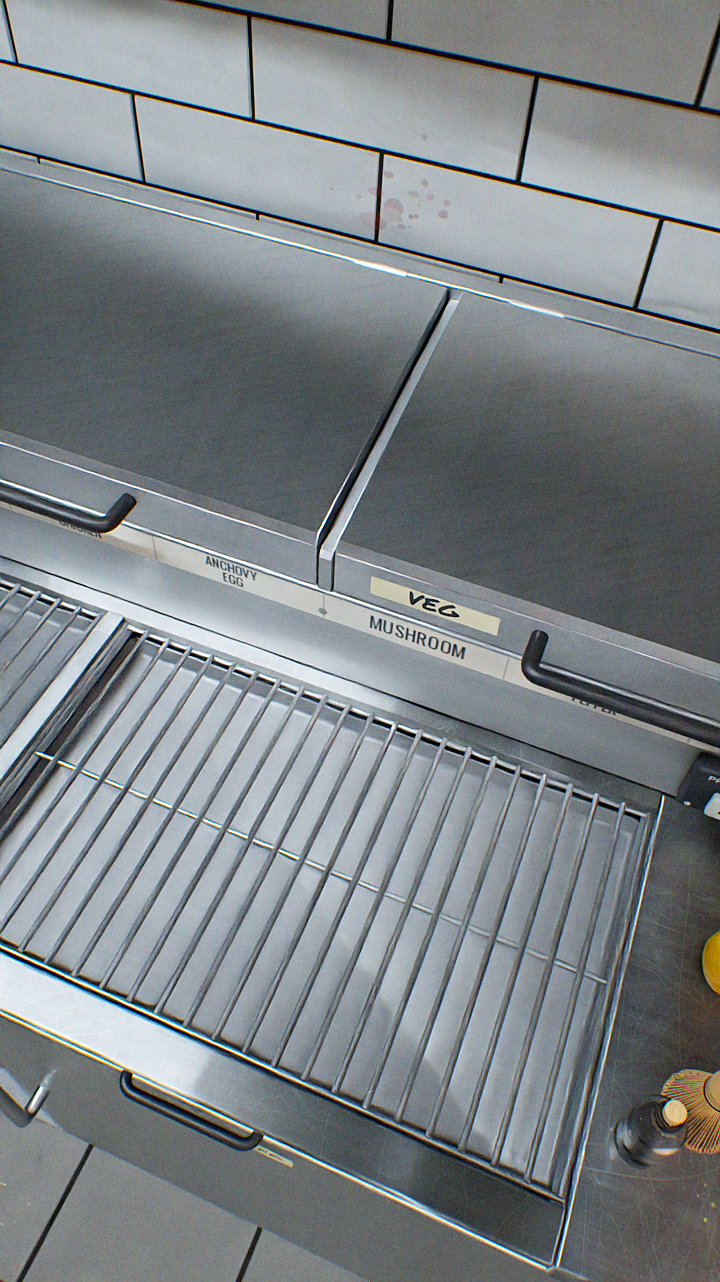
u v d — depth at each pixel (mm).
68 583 1064
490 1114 787
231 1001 786
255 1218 1246
